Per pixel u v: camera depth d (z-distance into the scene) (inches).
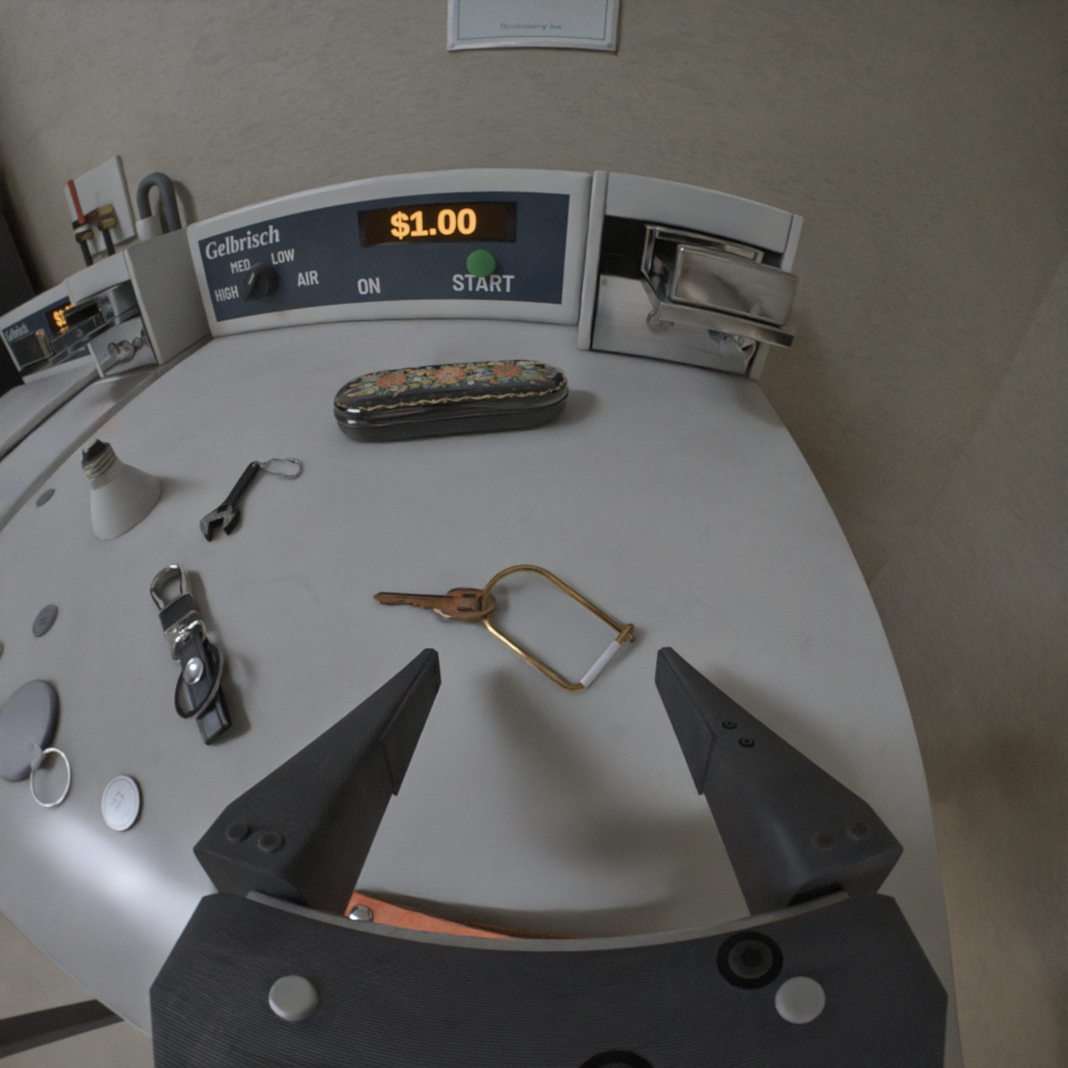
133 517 7.92
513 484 9.34
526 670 6.43
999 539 21.44
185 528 8.03
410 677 4.51
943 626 27.21
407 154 17.61
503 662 6.50
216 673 5.36
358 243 14.26
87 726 4.61
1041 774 13.48
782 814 2.20
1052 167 8.11
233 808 2.16
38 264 18.07
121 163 14.13
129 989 2.17
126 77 9.63
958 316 18.15
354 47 11.93
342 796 2.57
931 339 20.19
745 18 9.34
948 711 24.46
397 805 4.91
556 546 8.17
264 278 14.55
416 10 10.55
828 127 12.77
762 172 16.10
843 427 27.37
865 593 7.69
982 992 9.89
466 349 14.53
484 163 18.12
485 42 12.17
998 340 17.92
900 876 3.82
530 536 8.32
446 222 13.59
